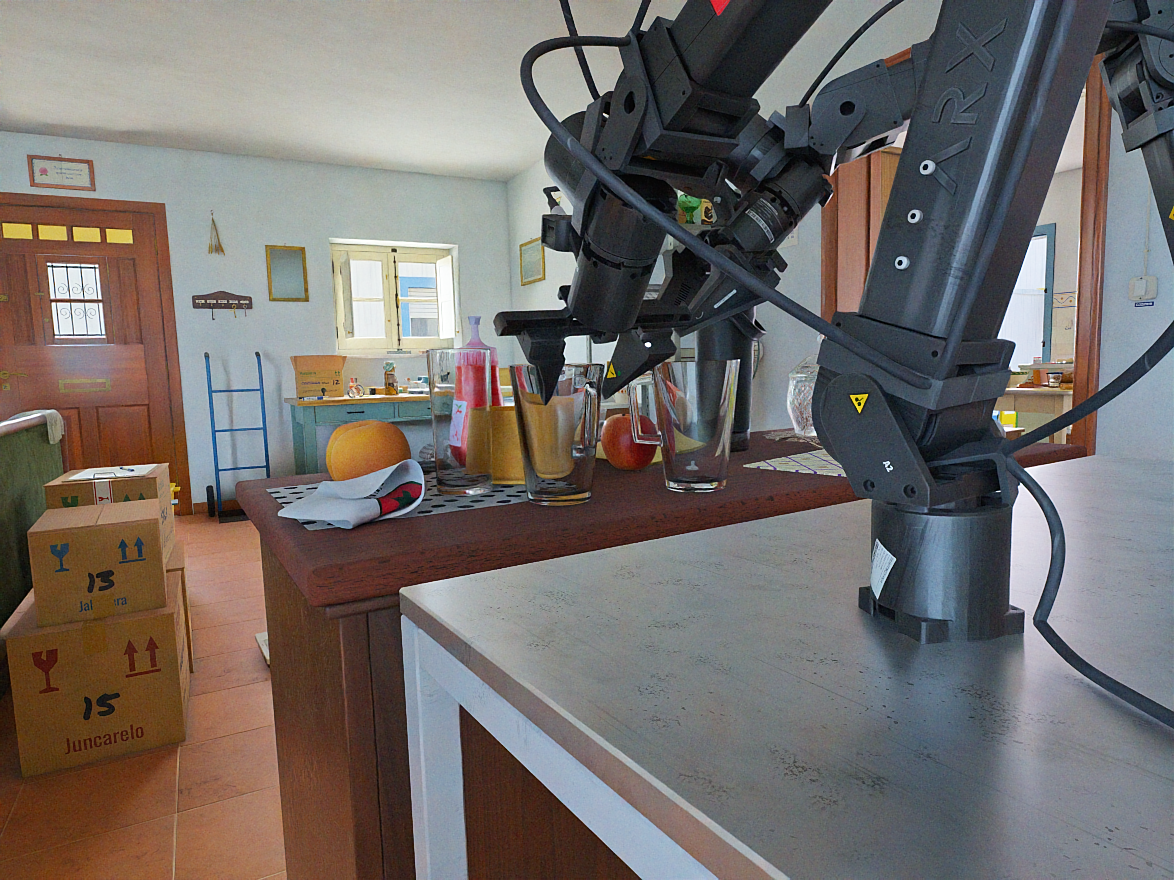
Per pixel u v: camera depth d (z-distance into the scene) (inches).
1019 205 12.11
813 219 124.52
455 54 141.65
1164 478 28.46
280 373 211.97
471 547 20.87
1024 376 190.46
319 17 125.37
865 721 10.13
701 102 16.95
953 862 7.26
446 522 23.81
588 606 15.28
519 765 22.64
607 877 24.77
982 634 12.82
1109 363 85.95
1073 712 10.21
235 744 76.31
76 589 73.19
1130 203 82.78
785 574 17.16
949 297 12.23
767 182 26.11
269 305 209.10
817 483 29.25
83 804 66.32
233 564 148.93
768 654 12.53
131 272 192.94
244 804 65.61
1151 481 27.89
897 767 8.97
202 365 202.29
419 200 226.89
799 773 8.90
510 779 22.51
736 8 15.39
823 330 11.49
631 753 9.47
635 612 14.83
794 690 11.14
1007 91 11.18
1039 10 10.76
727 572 17.46
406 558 19.89
